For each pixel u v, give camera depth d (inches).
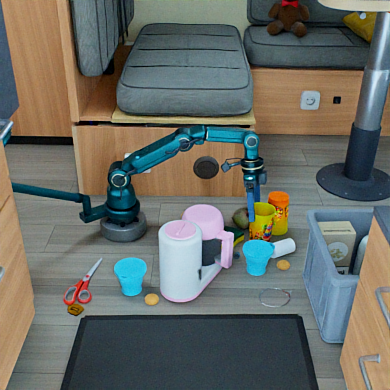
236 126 72.34
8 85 38.37
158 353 48.85
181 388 45.40
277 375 46.79
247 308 54.51
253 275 59.17
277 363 47.94
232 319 52.84
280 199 64.12
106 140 69.68
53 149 86.75
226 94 66.76
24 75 81.03
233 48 83.19
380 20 65.13
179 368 47.31
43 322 52.43
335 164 82.51
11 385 45.79
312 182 78.04
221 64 75.36
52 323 52.32
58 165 81.82
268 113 91.15
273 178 78.98
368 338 39.94
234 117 68.89
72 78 65.20
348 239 53.12
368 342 39.92
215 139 59.85
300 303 55.27
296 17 88.89
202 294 56.31
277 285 57.72
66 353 48.99
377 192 74.86
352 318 44.07
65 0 60.32
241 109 67.91
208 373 46.89
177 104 67.32
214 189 73.52
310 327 52.26
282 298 55.91
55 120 84.97
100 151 70.56
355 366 43.04
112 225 64.29
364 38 85.68
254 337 50.69
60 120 84.96
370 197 73.79
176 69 72.23
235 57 78.76
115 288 56.98
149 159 60.20
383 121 91.69
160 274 54.55
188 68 72.72
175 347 49.50
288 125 92.31
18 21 76.71
